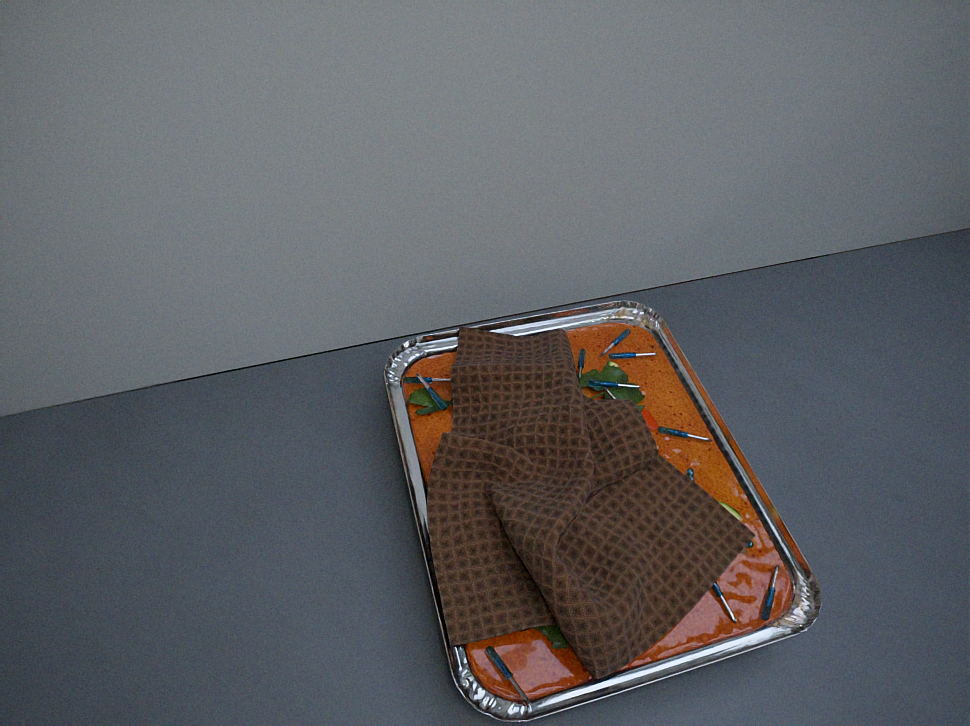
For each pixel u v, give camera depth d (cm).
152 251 49.9
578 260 65.0
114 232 47.7
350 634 46.9
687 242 67.7
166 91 41.4
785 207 68.1
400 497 54.2
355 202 52.3
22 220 44.7
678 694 45.0
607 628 40.3
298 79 43.5
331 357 63.6
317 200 51.1
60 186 43.8
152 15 37.8
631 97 52.4
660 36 48.9
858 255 77.0
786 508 54.7
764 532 48.2
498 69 47.3
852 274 74.6
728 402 61.9
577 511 43.7
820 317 69.8
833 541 52.9
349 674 45.1
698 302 70.5
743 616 44.2
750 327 68.4
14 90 38.4
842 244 76.1
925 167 69.8
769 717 44.1
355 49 43.1
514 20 44.8
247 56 41.4
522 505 44.9
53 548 49.9
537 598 43.6
